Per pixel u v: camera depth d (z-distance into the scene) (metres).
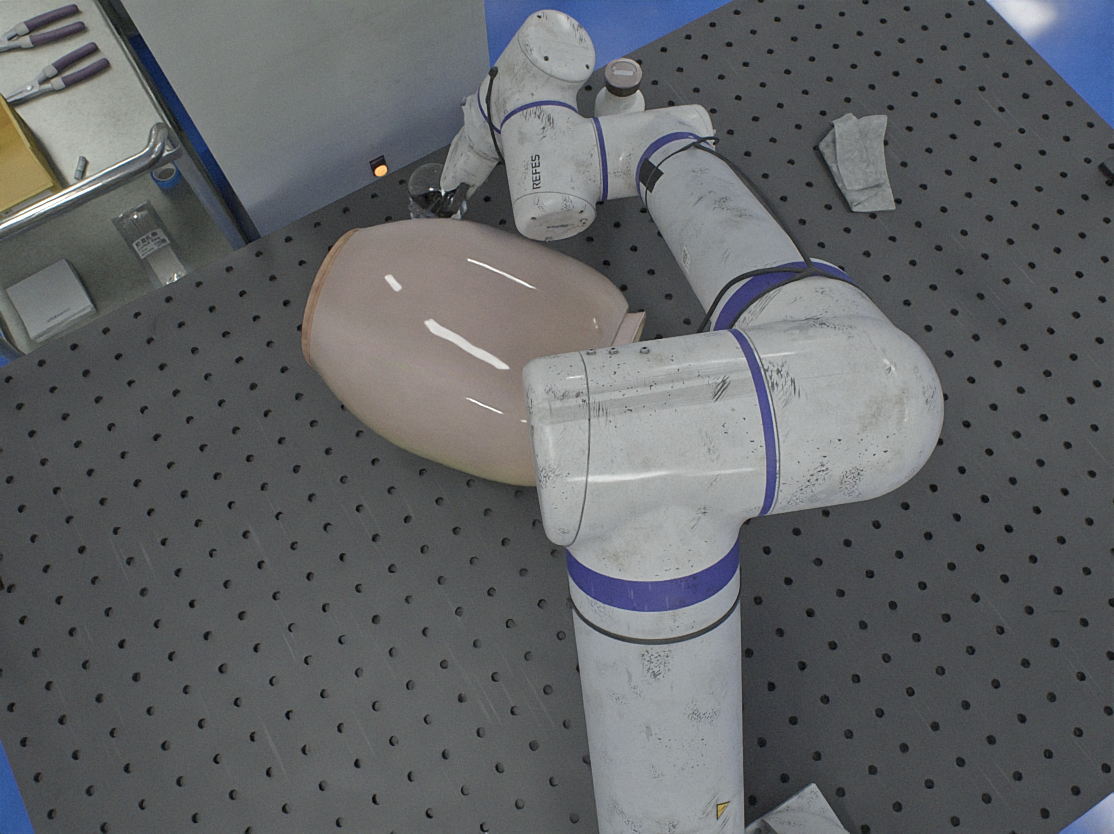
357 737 1.181
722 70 1.545
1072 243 1.426
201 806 1.155
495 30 2.487
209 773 1.168
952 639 1.220
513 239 1.123
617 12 2.506
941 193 1.459
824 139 1.478
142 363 1.365
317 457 1.313
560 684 1.202
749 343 0.599
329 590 1.247
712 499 0.587
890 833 1.140
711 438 0.570
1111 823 1.802
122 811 1.154
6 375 1.360
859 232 1.435
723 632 0.656
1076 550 1.260
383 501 1.289
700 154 0.955
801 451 0.576
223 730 1.186
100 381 1.355
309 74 1.391
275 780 1.165
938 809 1.149
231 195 2.311
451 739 1.180
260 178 1.525
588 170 1.067
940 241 1.428
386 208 1.456
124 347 1.374
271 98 1.389
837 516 1.278
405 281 1.058
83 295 1.623
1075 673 1.204
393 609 1.237
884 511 1.280
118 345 1.375
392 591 1.246
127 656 1.219
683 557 0.606
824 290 0.655
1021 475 1.297
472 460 1.105
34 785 1.165
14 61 1.444
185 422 1.332
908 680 1.202
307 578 1.260
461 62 1.561
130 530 1.277
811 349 0.590
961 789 1.156
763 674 1.205
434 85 1.572
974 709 1.189
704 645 0.647
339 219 1.449
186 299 1.402
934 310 1.387
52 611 1.240
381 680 1.206
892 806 1.150
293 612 1.237
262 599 1.243
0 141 1.388
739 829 0.772
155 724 1.189
